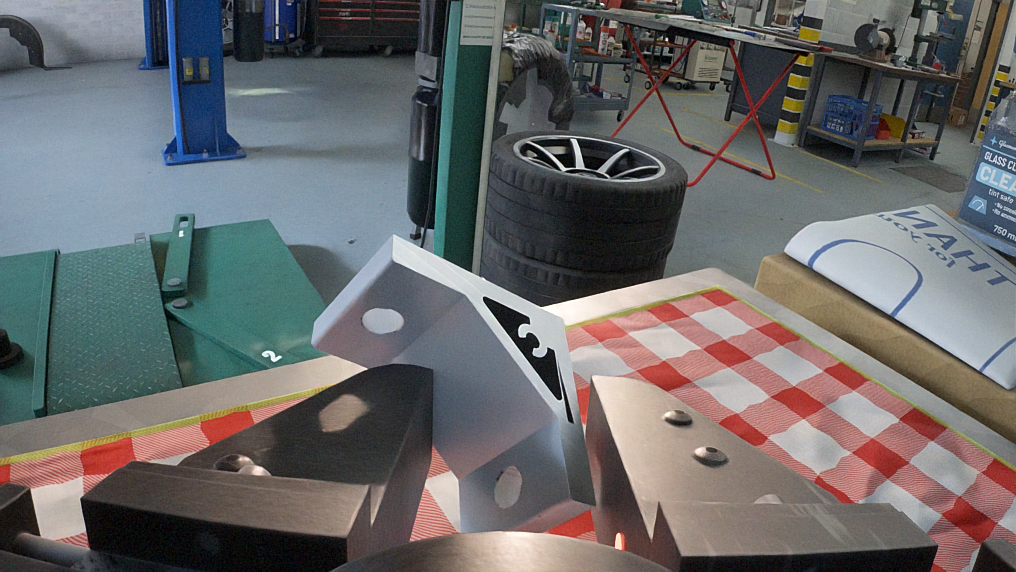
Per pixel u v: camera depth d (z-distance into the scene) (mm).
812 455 261
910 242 469
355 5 6608
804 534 71
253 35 3185
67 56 5714
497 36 1408
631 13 3864
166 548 67
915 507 234
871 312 399
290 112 4380
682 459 107
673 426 122
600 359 315
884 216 507
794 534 71
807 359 334
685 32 3498
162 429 232
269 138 3748
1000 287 446
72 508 189
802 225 3357
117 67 5606
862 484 246
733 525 74
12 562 59
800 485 99
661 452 110
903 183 4634
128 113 4055
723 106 6640
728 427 275
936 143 5667
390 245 131
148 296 1746
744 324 363
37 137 3432
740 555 67
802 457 260
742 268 2725
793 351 341
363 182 3187
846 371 327
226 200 2795
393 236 132
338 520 70
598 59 4761
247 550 67
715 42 3343
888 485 246
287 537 67
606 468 120
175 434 231
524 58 2380
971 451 269
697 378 308
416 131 1593
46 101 4257
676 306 375
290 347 1662
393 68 6467
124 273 1846
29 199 2585
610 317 354
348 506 73
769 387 307
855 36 4737
